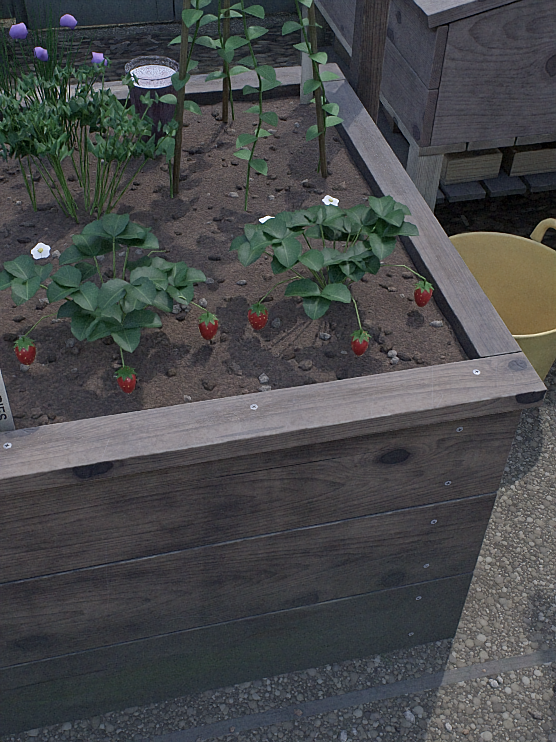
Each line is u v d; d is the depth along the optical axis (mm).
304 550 1157
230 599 1193
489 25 1655
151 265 1071
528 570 1512
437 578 1288
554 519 1590
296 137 1453
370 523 1152
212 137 1442
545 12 1665
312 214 1107
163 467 954
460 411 1009
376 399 1001
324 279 1132
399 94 1860
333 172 1375
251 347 1090
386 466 1080
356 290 1166
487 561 1522
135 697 1304
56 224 1253
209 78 1393
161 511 1036
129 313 999
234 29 3041
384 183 1324
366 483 1093
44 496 971
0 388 936
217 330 1106
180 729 1301
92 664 1218
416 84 1765
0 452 931
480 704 1340
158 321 1001
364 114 1473
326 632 1311
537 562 1524
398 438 1049
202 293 1157
